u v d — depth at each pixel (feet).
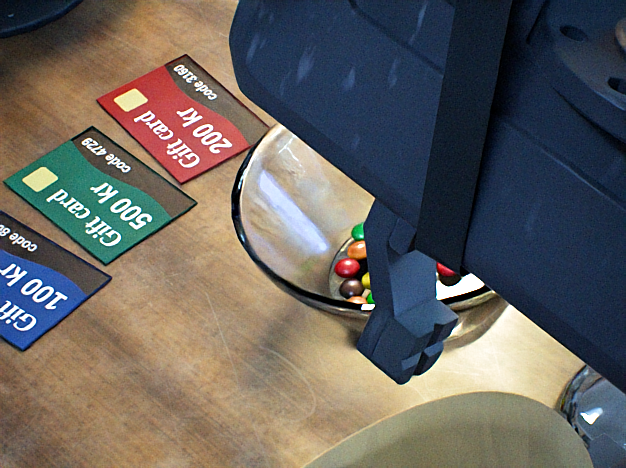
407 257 1.383
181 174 2.674
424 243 1.300
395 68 1.275
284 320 2.421
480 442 0.796
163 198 2.646
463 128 1.225
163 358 2.400
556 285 1.233
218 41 2.921
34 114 2.844
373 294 1.387
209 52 2.902
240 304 2.456
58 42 2.983
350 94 1.308
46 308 2.498
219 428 2.293
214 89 2.826
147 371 2.386
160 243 2.573
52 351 2.440
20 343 2.453
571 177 1.202
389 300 1.377
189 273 2.517
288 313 2.430
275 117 1.368
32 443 2.319
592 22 1.194
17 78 2.923
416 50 1.267
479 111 1.209
